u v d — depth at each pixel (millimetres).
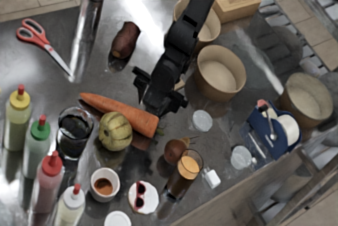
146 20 1652
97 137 1336
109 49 1524
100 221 1211
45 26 1482
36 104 1326
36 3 2721
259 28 1843
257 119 1529
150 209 1264
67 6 2792
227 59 1636
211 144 1464
